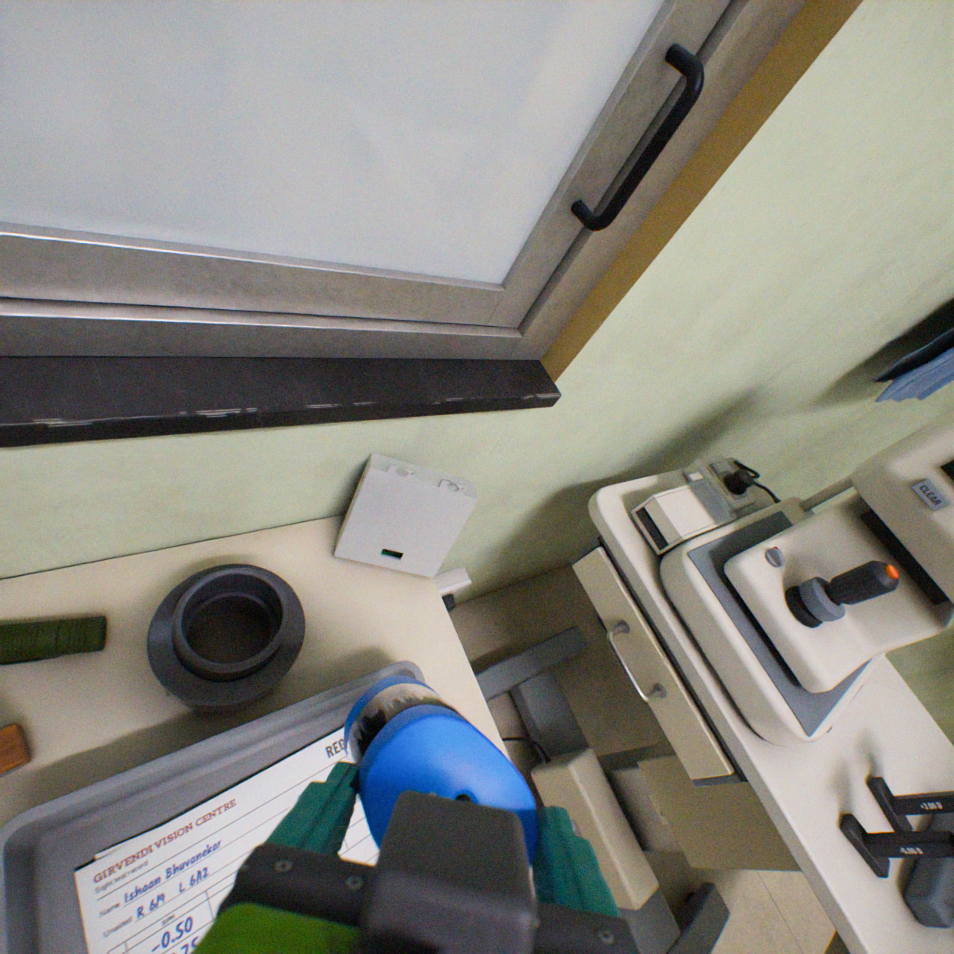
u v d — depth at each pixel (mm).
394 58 229
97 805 293
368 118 247
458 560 911
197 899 295
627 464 852
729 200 352
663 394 635
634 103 295
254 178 248
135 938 275
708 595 573
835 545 567
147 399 272
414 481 431
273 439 360
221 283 280
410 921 83
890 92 326
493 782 184
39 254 226
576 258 380
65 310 249
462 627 1283
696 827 793
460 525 468
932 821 594
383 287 335
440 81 247
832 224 447
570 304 428
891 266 600
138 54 190
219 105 216
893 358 1077
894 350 1013
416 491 438
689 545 615
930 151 411
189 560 418
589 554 697
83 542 365
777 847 685
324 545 482
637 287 397
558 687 1209
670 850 860
